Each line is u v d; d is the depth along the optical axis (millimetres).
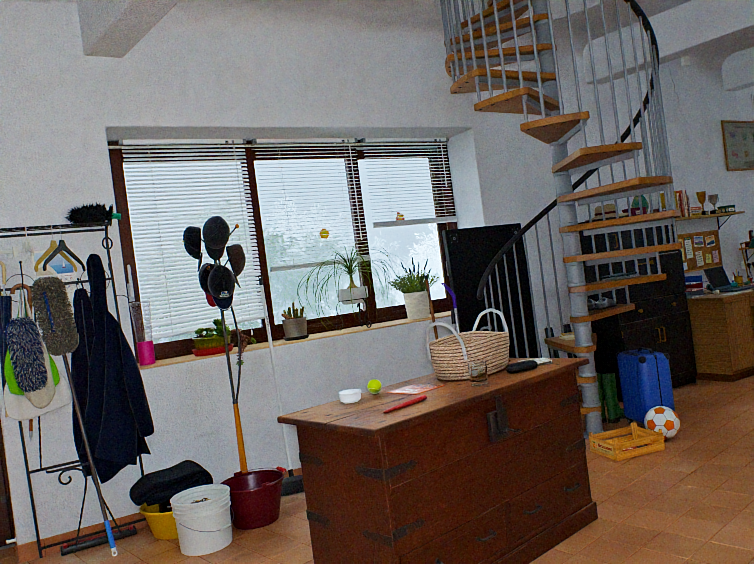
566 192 4521
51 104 3779
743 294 5766
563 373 3098
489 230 5251
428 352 3082
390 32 4944
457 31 5010
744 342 5758
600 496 3448
